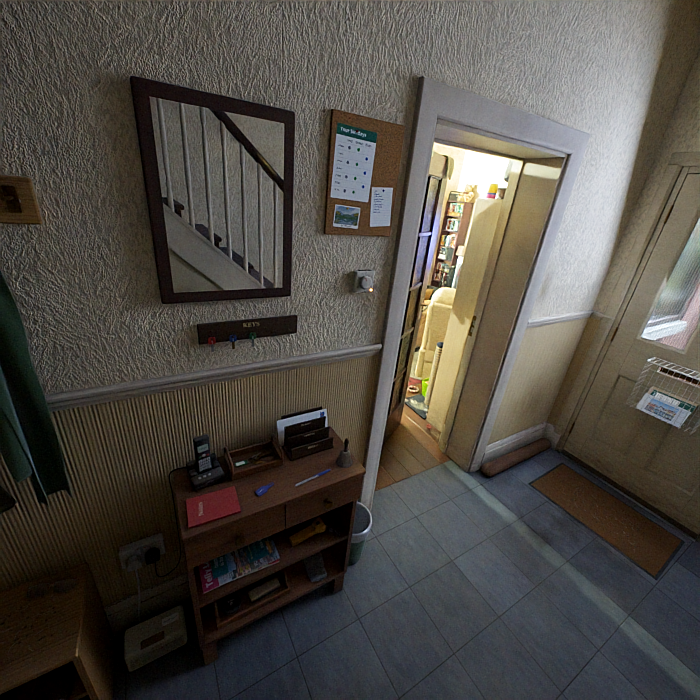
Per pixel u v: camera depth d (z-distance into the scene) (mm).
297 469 1252
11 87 689
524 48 1258
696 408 2003
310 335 1295
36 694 994
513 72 1276
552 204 1704
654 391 2060
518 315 1943
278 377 1299
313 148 1028
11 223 755
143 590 1382
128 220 872
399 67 1059
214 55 827
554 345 2331
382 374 1548
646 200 2064
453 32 1100
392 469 2393
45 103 721
